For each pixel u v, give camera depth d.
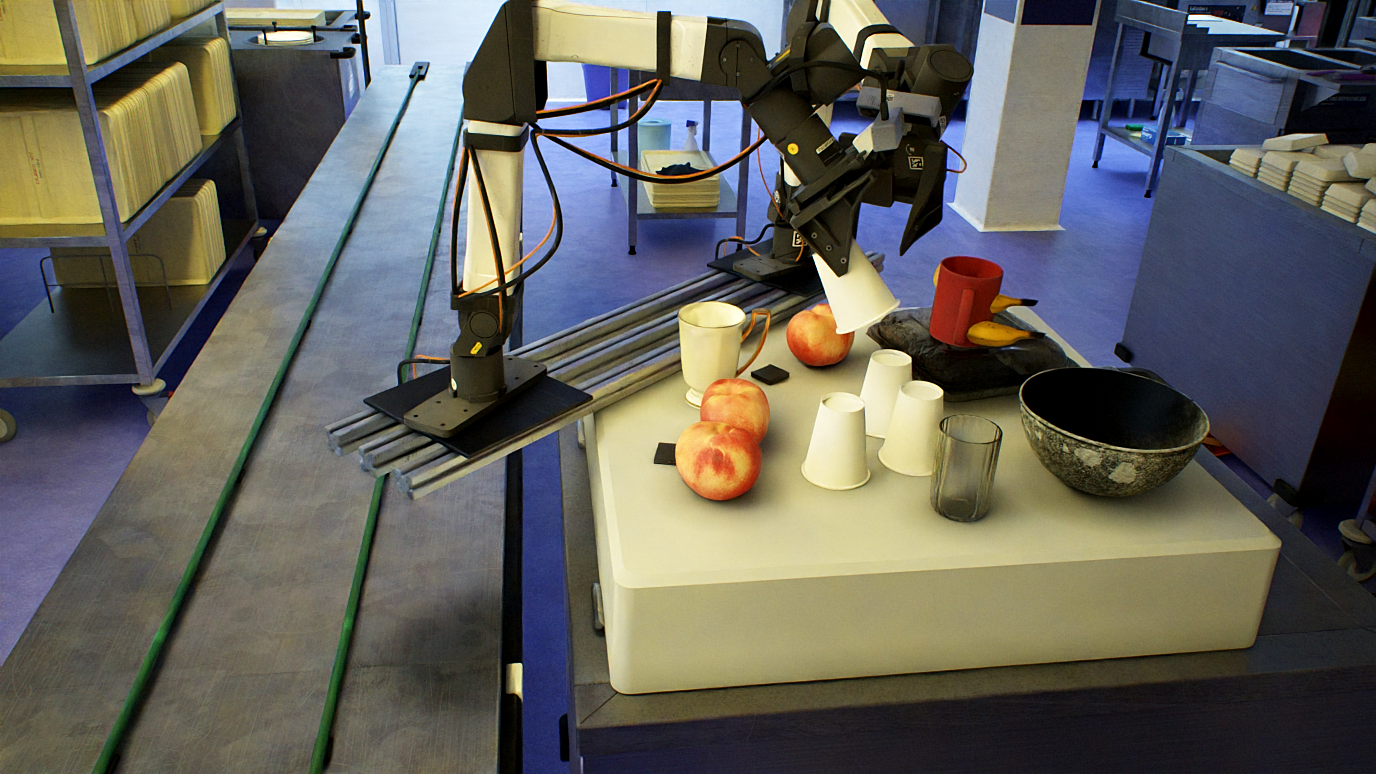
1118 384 1.269
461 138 3.218
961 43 7.430
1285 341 2.882
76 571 1.291
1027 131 5.248
